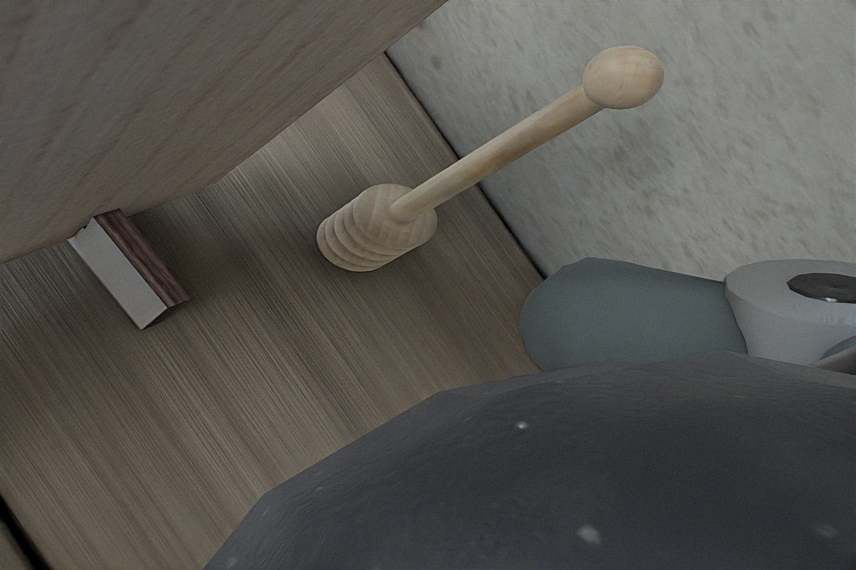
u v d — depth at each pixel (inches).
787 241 8.13
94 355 8.04
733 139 8.03
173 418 8.15
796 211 7.93
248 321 8.76
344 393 8.93
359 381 9.04
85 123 4.43
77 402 7.85
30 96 3.65
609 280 4.84
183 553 7.81
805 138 7.55
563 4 8.65
